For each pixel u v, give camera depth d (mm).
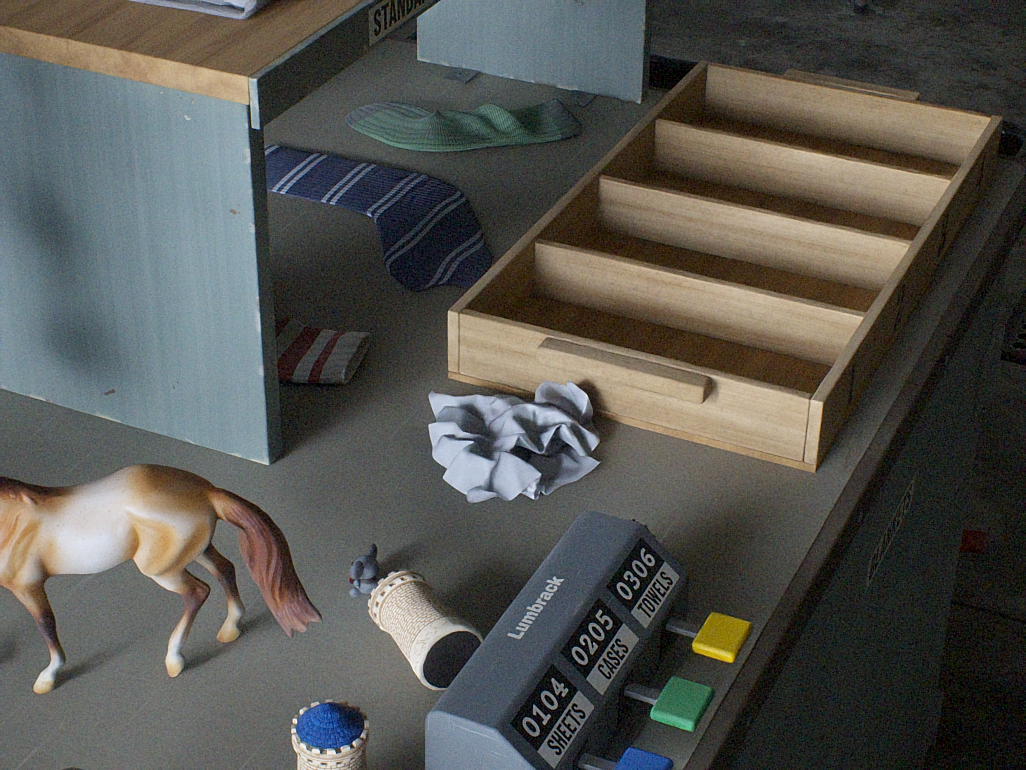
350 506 1255
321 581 1188
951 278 1523
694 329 1432
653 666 1108
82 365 1321
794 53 4150
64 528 1044
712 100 1750
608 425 1339
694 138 1633
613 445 1319
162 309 1265
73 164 1237
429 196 1621
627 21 1761
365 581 1172
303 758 972
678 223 1537
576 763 1010
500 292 1418
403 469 1291
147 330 1280
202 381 1281
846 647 1443
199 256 1229
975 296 1511
